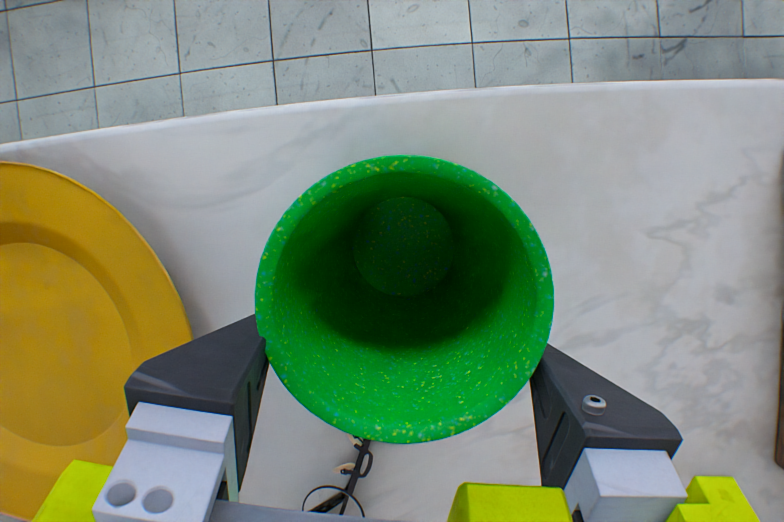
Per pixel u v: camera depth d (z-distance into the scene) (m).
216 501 0.105
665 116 0.240
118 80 1.053
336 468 0.274
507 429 0.269
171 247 0.254
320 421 0.269
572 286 0.255
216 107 1.061
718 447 0.270
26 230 0.243
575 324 0.258
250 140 0.245
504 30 1.028
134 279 0.241
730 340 0.259
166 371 0.123
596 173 0.246
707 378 0.263
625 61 1.033
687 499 0.117
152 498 0.099
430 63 1.042
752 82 0.237
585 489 0.117
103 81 1.053
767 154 0.242
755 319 0.257
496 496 0.100
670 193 0.247
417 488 0.275
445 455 0.272
